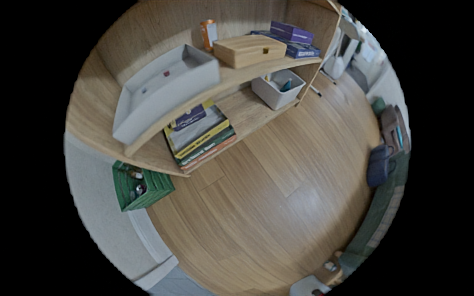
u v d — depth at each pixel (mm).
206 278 294
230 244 428
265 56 236
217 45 214
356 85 1036
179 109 195
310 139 633
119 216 233
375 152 443
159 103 160
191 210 502
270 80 703
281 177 559
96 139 76
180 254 375
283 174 564
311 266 273
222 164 594
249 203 517
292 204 500
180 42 233
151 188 336
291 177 556
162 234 423
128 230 228
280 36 259
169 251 365
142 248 216
